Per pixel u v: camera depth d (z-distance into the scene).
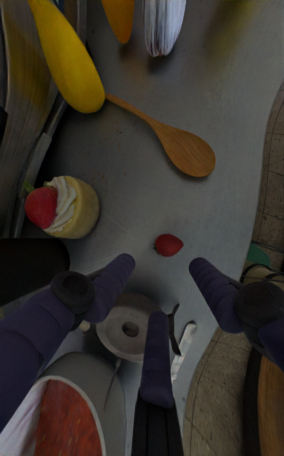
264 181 0.884
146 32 0.137
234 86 0.132
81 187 0.129
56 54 0.107
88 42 0.189
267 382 0.704
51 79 0.146
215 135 0.135
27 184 0.113
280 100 0.880
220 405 0.849
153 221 0.145
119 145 0.159
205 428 0.867
